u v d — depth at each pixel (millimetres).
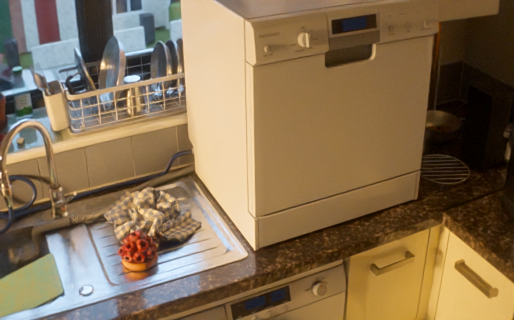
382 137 1727
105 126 1967
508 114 1987
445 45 2412
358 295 1848
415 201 1896
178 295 1548
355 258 1775
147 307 1510
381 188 1805
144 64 2195
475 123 2015
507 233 1738
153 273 1629
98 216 1832
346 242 1727
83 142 1901
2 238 1783
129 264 1630
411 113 1739
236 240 1737
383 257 1828
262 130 1544
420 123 1770
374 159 1747
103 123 1986
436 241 1910
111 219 1812
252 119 1523
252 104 1504
